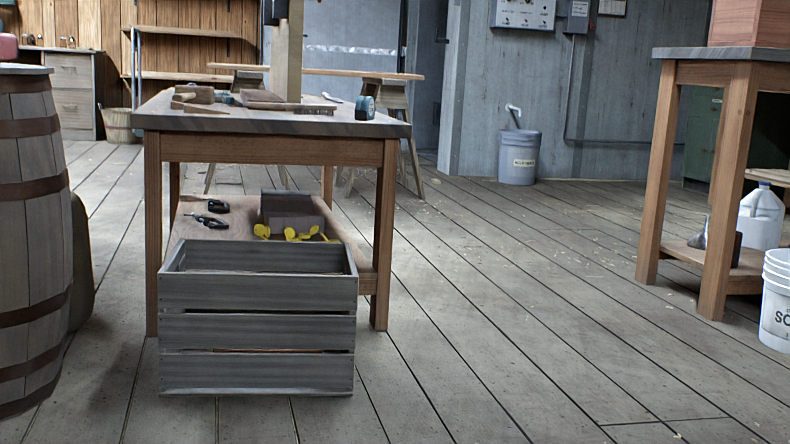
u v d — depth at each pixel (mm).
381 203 2152
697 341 2305
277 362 1737
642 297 2734
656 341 2283
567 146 5705
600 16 5542
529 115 5579
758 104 4926
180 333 1692
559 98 5606
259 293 1696
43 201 1546
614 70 5661
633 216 4330
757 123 4955
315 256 2024
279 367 1740
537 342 2214
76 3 6550
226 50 6926
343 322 1737
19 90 1486
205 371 1719
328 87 6779
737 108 2394
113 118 6085
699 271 3164
